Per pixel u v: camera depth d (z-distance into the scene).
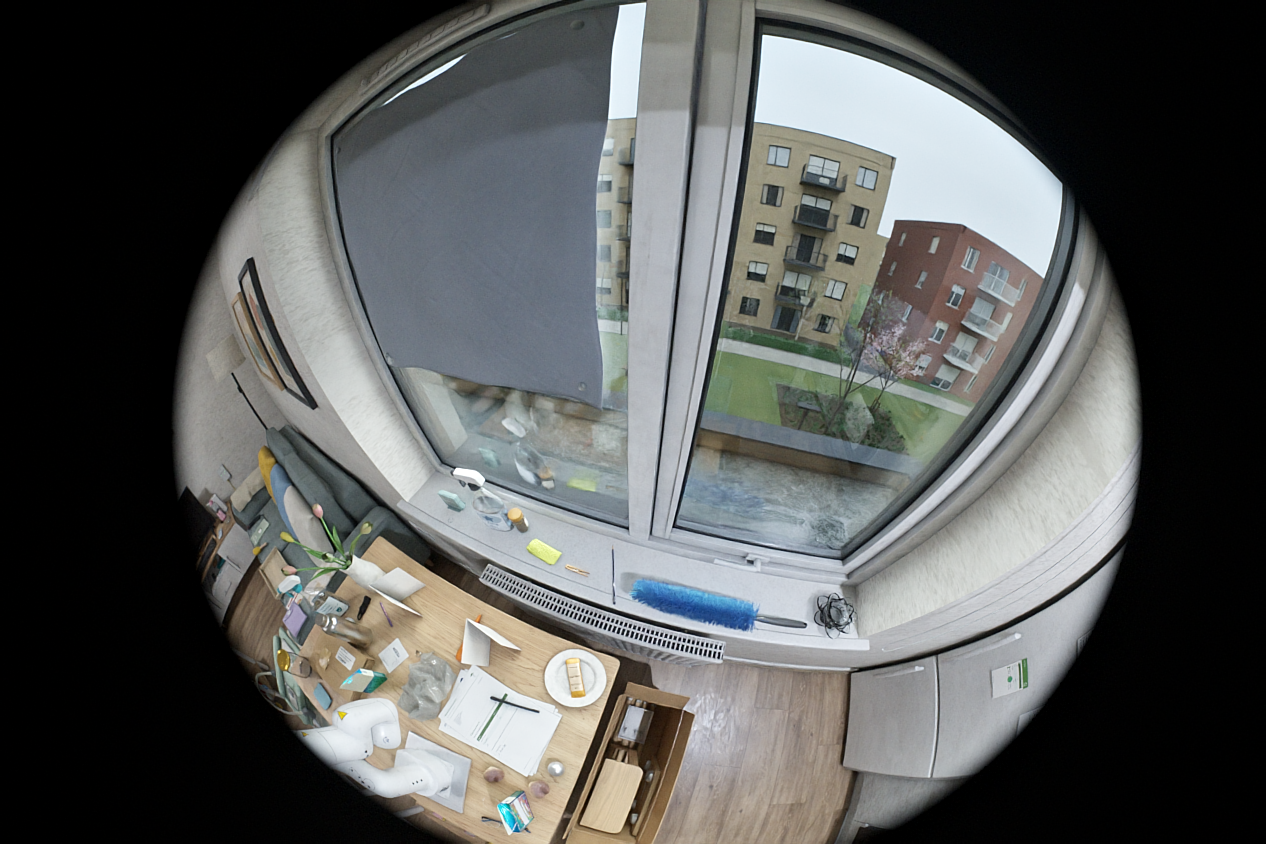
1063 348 0.177
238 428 0.912
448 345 0.507
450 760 0.326
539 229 0.319
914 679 0.640
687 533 0.746
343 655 0.426
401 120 0.198
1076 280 0.111
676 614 0.627
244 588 0.664
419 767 0.247
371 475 0.821
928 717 0.455
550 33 0.122
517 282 0.381
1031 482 0.257
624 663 1.149
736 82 0.159
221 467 0.727
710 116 0.194
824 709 0.919
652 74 0.160
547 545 0.780
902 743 0.465
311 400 0.557
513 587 0.794
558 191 0.276
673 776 0.518
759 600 0.695
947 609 0.378
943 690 0.481
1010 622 0.411
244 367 0.905
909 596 0.478
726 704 0.995
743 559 0.744
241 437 0.946
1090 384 0.144
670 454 0.543
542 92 0.185
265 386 1.079
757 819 0.483
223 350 0.594
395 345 0.537
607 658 0.651
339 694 0.324
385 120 0.188
